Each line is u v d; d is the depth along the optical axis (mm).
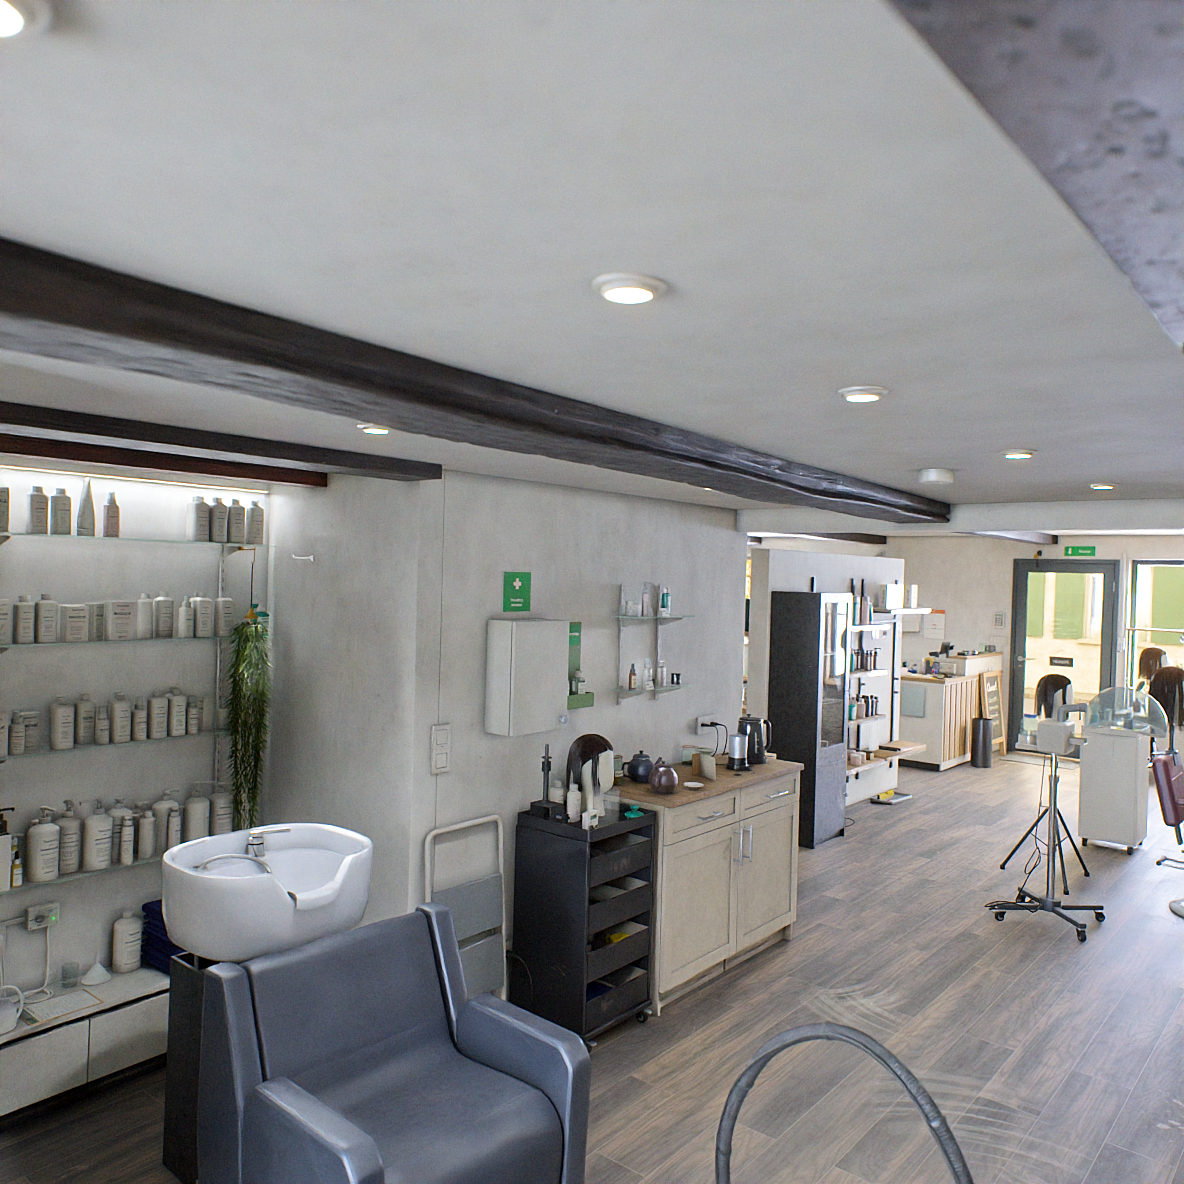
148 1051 3489
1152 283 990
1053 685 6079
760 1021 4047
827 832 6799
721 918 4406
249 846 3097
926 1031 4016
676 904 4119
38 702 3435
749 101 768
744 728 4907
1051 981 4574
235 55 726
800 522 4975
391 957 2814
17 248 1171
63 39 716
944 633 11336
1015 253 1102
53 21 694
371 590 3672
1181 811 5620
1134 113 647
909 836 7069
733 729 5258
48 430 2461
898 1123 3335
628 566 4482
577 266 1184
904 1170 3076
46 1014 3266
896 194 943
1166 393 1862
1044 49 570
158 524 3740
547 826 3804
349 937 2752
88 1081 3334
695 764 4561
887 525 4685
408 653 3535
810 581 7323
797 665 6724
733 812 4461
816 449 2756
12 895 3397
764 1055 2077
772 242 1082
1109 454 2713
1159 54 575
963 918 5379
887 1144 3211
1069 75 599
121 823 3549
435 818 3614
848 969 4616
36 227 1118
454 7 655
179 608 3682
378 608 3645
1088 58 579
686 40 685
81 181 977
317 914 2799
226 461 3522
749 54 701
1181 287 1000
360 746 3707
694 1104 3403
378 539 3648
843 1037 1957
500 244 1113
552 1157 2521
